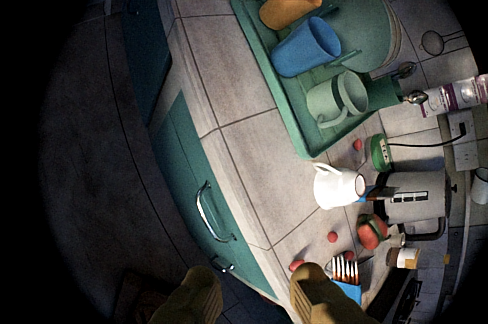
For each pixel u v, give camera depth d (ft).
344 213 1.452
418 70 1.552
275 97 1.162
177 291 0.278
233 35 1.102
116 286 2.224
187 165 1.639
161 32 1.197
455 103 1.261
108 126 2.644
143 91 2.165
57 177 1.975
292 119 1.137
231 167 0.990
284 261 1.083
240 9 1.058
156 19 1.211
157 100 1.973
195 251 3.205
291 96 1.256
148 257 2.707
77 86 2.295
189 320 0.211
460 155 1.384
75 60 2.239
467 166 1.341
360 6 1.124
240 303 3.458
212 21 1.030
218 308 0.310
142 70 1.935
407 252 1.667
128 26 2.132
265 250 1.048
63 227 1.896
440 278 1.845
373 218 1.367
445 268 1.787
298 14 1.067
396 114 1.912
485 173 1.236
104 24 2.562
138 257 2.606
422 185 1.435
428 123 1.662
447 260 1.278
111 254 2.337
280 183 1.145
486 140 1.193
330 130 1.433
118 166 2.687
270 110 1.178
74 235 2.000
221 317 3.158
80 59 2.305
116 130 2.726
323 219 1.309
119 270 2.346
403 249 1.743
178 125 1.468
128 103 2.884
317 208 1.288
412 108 1.750
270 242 1.051
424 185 1.421
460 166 1.407
